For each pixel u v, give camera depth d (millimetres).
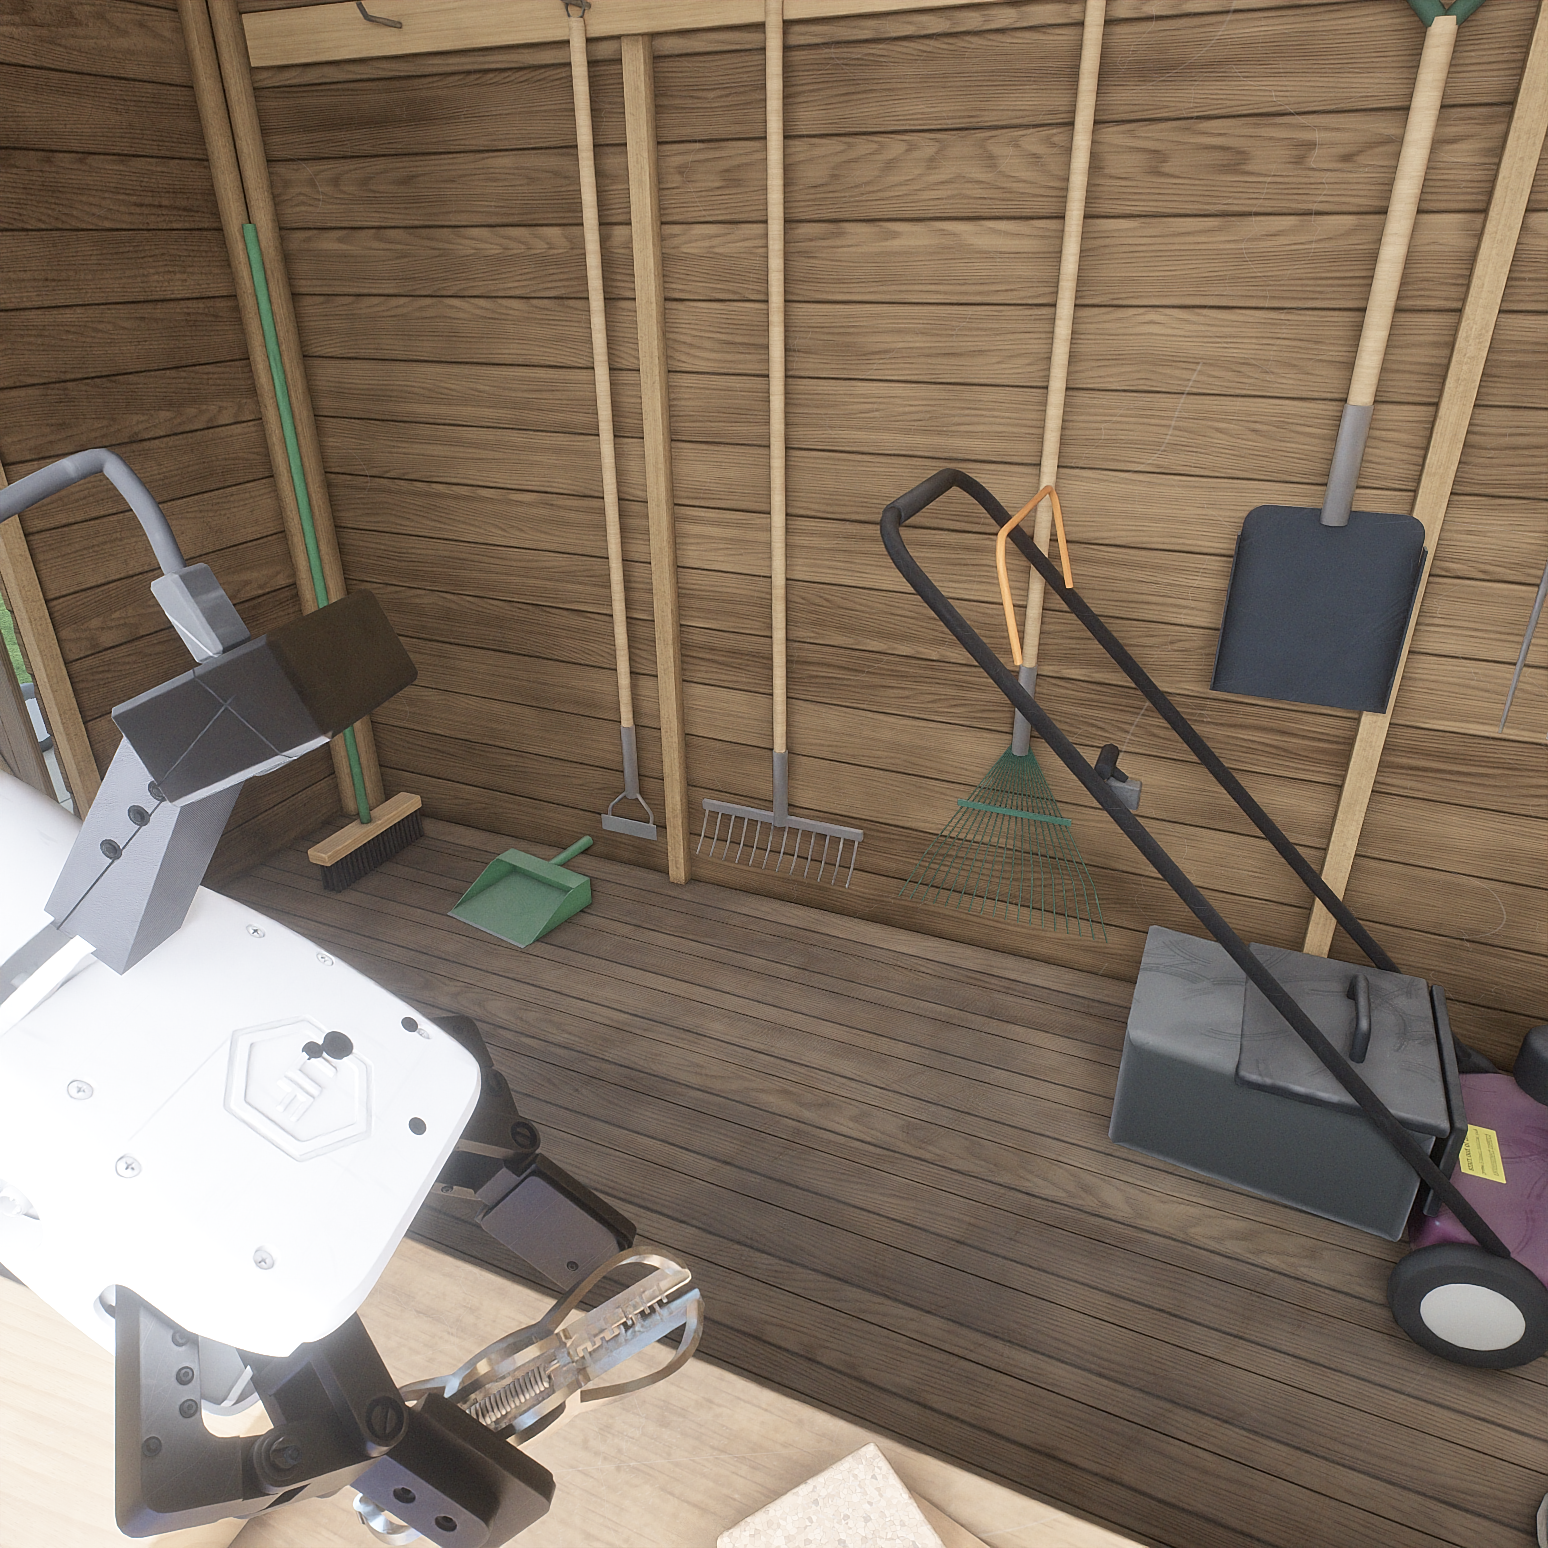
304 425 2289
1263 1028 1461
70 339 1890
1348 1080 1281
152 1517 211
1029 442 1735
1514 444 1478
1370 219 1442
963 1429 1292
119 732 2102
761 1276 1484
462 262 2017
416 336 2123
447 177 1959
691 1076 1838
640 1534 374
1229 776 1579
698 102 1730
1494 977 1780
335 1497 386
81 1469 358
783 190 1648
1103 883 2000
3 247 1768
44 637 1904
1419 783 1705
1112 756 1281
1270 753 1780
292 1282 236
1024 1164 1658
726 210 1781
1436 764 1683
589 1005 2010
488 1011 1997
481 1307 454
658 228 1829
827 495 1911
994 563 1839
